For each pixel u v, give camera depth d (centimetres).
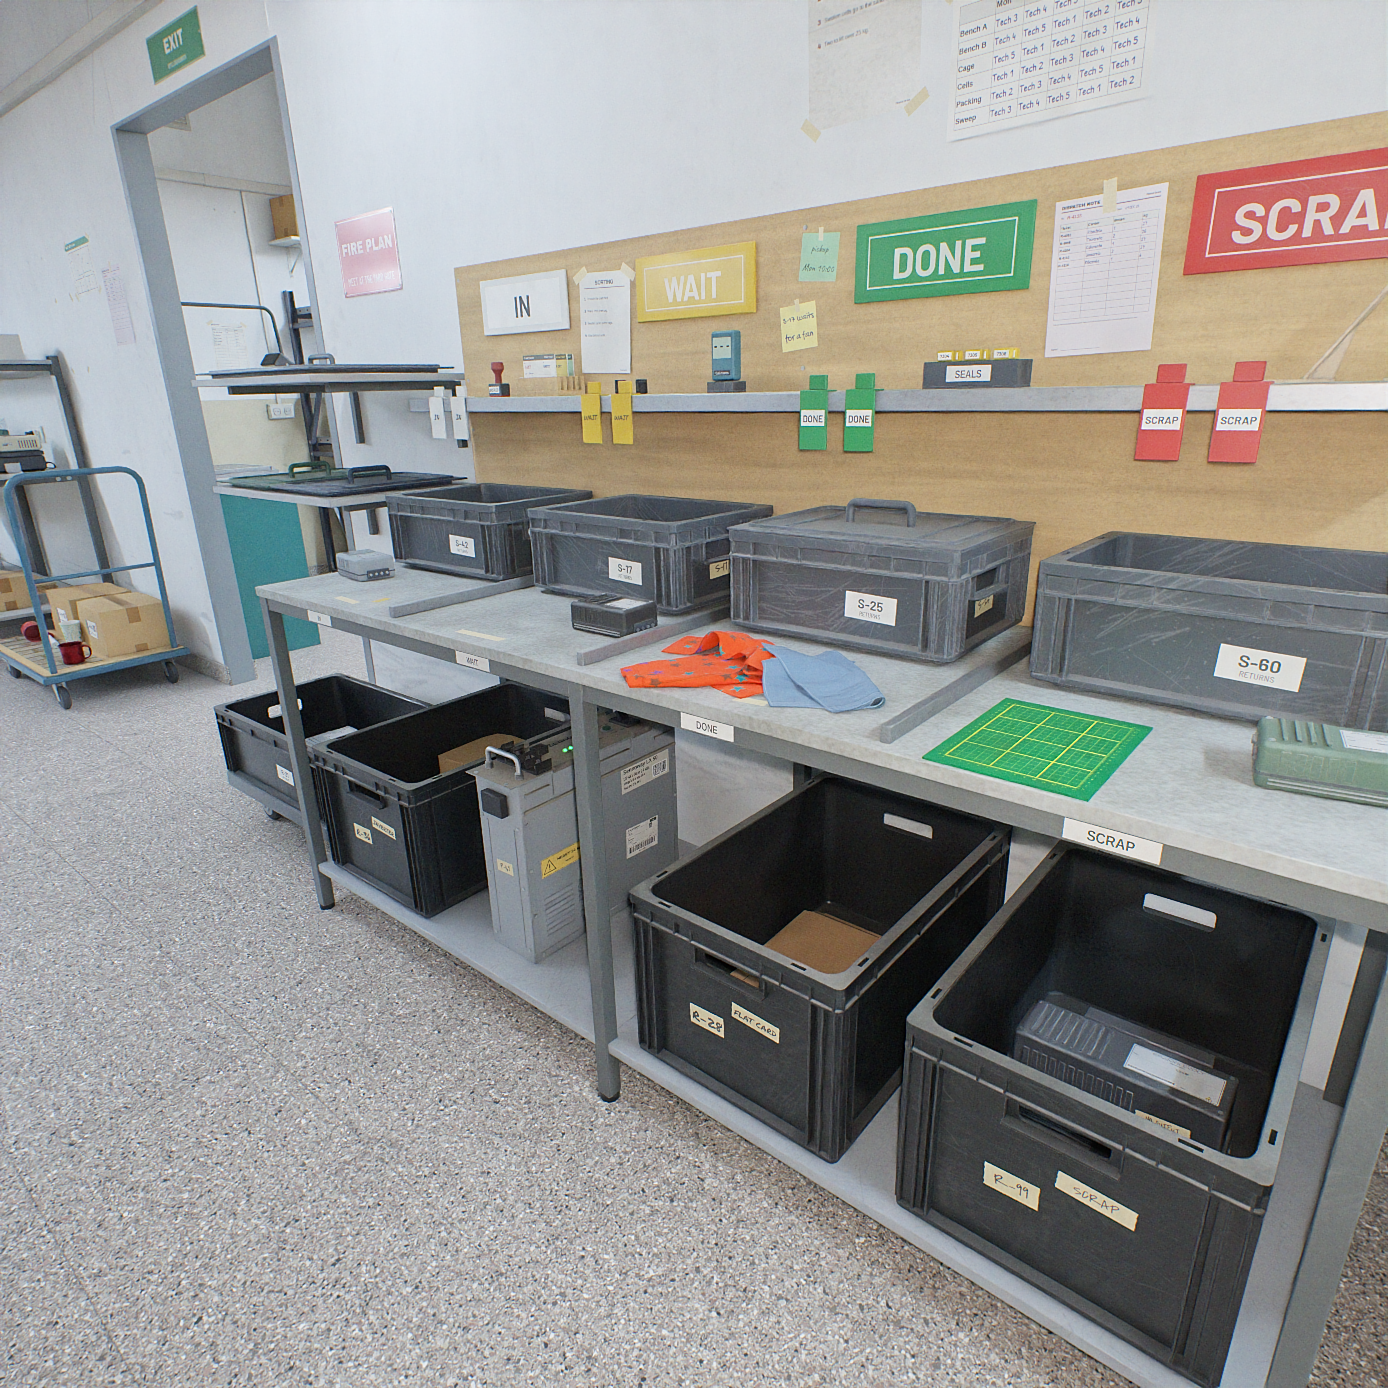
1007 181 130.8
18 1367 117.3
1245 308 116.7
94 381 400.4
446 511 193.2
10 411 467.1
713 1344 117.9
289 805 240.5
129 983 193.9
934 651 126.8
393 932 209.8
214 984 192.8
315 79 239.1
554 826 171.8
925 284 142.0
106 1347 119.5
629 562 162.6
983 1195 112.8
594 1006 152.5
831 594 136.4
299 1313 123.3
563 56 184.3
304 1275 128.6
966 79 136.3
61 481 426.9
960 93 137.4
